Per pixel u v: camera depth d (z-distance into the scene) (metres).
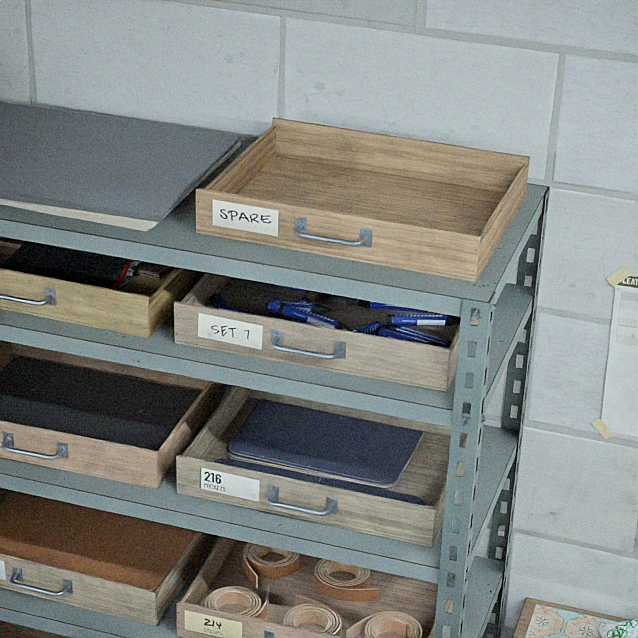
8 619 2.728
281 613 2.722
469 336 2.196
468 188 2.500
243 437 2.670
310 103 2.601
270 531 2.464
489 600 2.780
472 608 2.759
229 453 2.627
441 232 2.202
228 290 2.557
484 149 2.543
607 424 2.695
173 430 2.605
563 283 2.605
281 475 2.579
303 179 2.510
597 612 2.873
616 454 2.720
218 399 2.792
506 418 2.746
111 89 2.703
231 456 2.628
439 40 2.484
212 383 2.744
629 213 2.515
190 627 2.651
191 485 2.532
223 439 2.684
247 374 2.344
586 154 2.493
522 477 2.799
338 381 2.322
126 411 2.734
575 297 2.610
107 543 2.852
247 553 2.824
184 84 2.656
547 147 2.509
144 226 2.329
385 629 2.683
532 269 2.604
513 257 2.313
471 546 2.446
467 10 2.449
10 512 2.926
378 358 2.314
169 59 2.643
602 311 2.606
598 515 2.786
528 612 2.865
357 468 2.598
